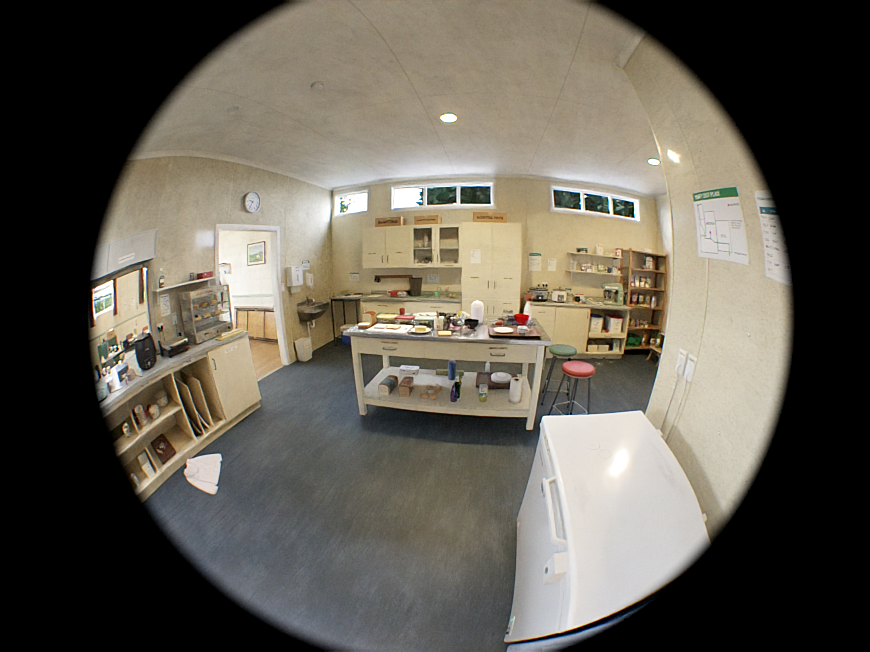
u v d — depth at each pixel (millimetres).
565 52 864
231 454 1637
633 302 4029
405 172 4106
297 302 4037
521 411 2315
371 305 4559
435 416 2649
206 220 2032
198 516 701
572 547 446
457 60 1226
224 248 4790
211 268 2252
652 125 809
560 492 685
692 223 758
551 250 4295
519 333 2265
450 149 3118
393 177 4360
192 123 821
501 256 3973
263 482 1457
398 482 1725
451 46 1043
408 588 827
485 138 2713
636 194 3724
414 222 4301
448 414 2686
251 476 1473
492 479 1750
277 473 1604
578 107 1634
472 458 2005
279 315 3626
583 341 3946
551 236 4244
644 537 352
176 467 1029
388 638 340
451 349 2295
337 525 1248
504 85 1534
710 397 615
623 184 3513
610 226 3992
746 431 241
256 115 1440
